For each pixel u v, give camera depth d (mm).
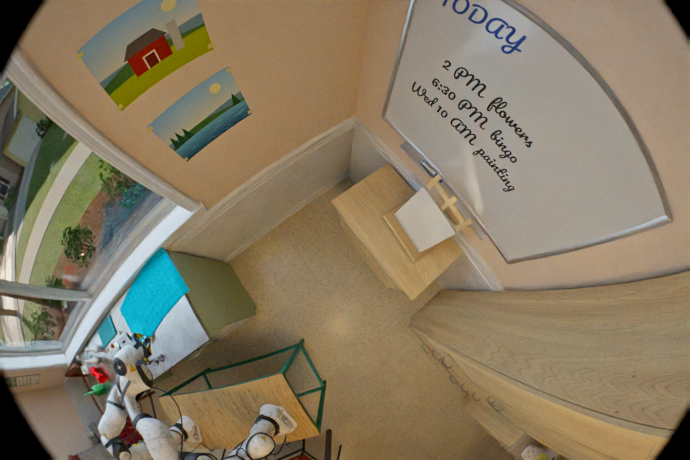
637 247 250
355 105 1169
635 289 242
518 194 635
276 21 459
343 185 2009
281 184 1383
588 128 287
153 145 508
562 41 205
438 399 1513
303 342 1559
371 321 1703
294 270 1774
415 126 891
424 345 1568
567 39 196
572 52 203
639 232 228
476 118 603
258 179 1120
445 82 602
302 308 1694
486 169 707
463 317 1105
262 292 1701
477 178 776
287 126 967
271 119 855
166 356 749
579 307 445
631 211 247
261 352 1556
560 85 292
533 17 218
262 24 441
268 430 633
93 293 688
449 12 384
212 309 1029
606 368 194
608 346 234
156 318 798
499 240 860
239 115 712
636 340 151
